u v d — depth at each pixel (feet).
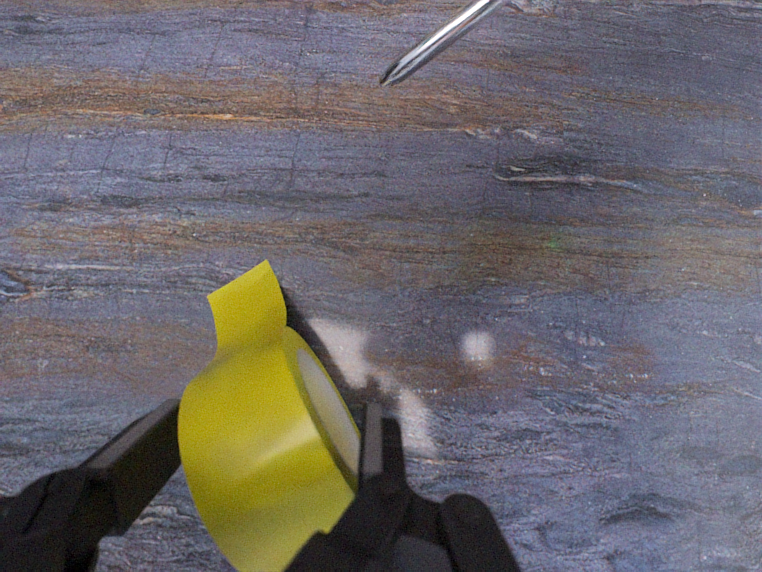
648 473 0.618
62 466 0.562
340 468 0.339
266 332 0.490
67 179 0.647
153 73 0.696
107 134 0.667
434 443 0.605
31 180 0.642
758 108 0.774
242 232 0.650
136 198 0.648
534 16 0.780
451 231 0.676
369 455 0.307
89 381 0.587
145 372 0.595
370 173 0.687
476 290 0.658
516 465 0.607
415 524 0.253
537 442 0.616
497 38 0.764
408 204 0.681
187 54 0.709
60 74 0.683
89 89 0.681
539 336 0.650
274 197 0.666
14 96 0.669
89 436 0.572
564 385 0.637
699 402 0.647
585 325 0.660
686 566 0.595
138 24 0.714
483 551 0.217
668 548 0.598
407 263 0.659
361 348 0.626
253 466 0.322
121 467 0.292
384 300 0.644
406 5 0.764
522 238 0.683
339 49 0.733
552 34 0.775
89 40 0.700
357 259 0.655
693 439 0.634
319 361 0.587
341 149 0.693
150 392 0.590
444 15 0.766
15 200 0.634
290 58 0.722
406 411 0.611
